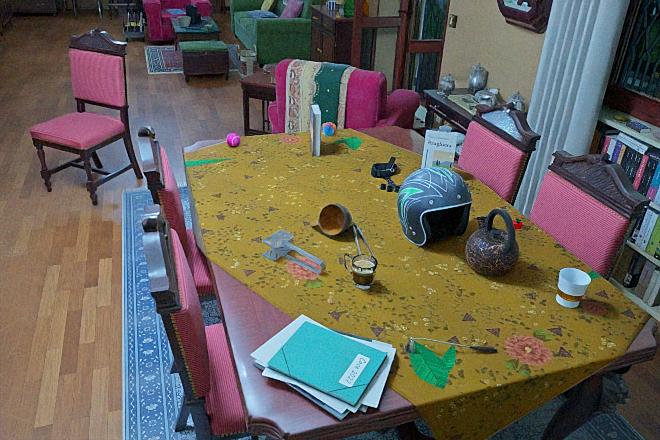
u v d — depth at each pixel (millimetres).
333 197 2266
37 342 2551
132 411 2226
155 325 2681
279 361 1388
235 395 1693
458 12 4208
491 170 2585
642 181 2897
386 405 1327
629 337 1582
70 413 2210
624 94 3125
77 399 2273
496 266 1762
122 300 2843
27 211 3595
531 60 3484
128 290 2911
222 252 1873
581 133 3064
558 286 1697
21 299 2815
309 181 2388
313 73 3612
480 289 1753
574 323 1626
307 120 3779
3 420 2167
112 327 2662
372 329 1563
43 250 3211
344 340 1464
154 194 1978
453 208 2033
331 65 3625
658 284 2878
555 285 1790
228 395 1693
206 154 2593
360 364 1390
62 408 2230
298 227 2041
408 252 1925
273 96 4450
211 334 1933
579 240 2076
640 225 2947
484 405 1419
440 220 2072
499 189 2547
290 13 7003
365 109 3589
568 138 3093
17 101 5477
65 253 3194
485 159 2625
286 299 1665
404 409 1327
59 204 3695
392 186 2333
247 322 1568
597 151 3163
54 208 3645
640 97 3040
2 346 2519
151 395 2302
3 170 4108
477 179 2482
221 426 1633
